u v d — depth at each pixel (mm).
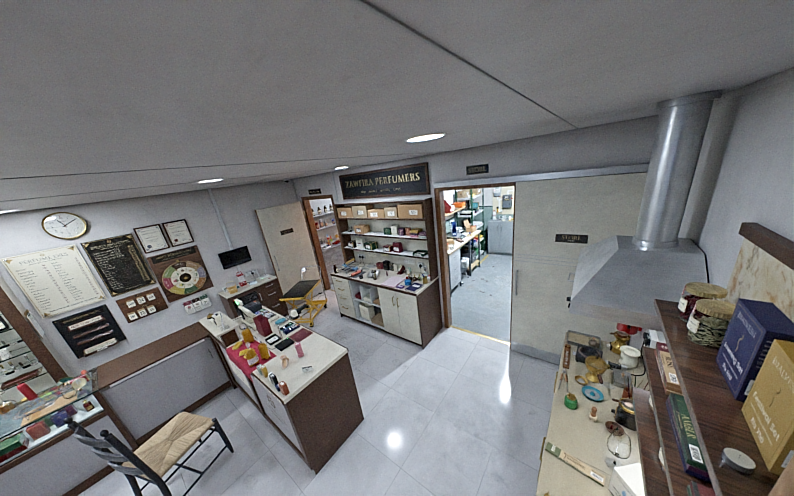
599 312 1192
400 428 2441
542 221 2479
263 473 2221
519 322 3007
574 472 1210
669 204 1161
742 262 823
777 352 494
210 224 4033
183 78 284
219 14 192
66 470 2190
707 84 822
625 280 1193
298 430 1956
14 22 172
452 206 5182
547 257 2565
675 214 1167
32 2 158
